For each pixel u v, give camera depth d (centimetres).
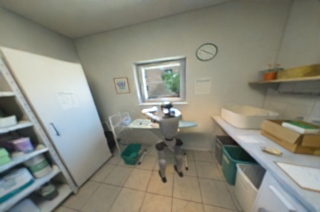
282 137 65.5
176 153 120.4
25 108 76.3
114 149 193.2
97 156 138.1
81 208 96.9
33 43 113.6
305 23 84.9
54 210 96.6
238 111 135.1
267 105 122.9
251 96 129.3
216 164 141.2
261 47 110.3
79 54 162.1
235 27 109.2
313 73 68.1
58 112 95.1
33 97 79.1
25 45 107.6
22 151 78.7
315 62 79.1
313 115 80.5
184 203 95.9
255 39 109.1
